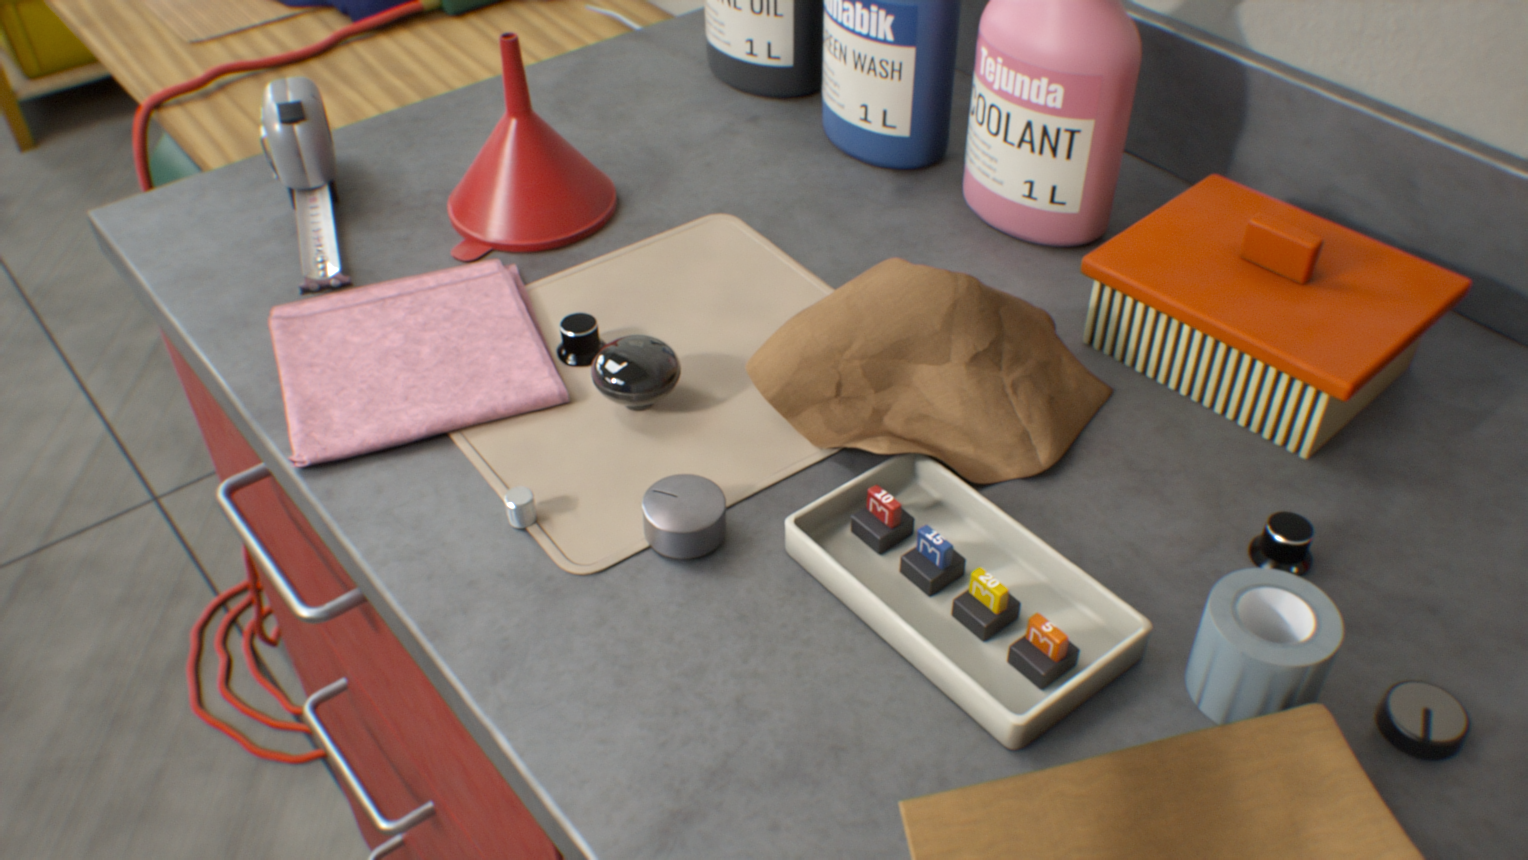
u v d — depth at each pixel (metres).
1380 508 0.678
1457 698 0.588
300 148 0.875
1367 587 0.638
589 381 0.762
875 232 0.880
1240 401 0.724
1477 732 0.574
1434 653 0.607
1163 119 0.916
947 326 0.681
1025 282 0.834
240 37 1.353
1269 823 0.506
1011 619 0.615
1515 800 0.548
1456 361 0.769
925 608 0.626
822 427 0.723
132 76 1.289
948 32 0.875
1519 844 0.533
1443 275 0.727
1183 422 0.731
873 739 0.575
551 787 0.559
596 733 0.579
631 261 0.854
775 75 1.007
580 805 0.552
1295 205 0.861
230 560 1.898
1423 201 0.789
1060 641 0.577
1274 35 0.844
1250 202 0.786
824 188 0.923
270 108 0.872
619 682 0.600
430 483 0.701
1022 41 0.788
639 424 0.733
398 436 0.716
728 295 0.825
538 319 0.808
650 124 0.996
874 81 0.898
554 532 0.670
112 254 0.896
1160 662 0.605
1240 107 0.862
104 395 2.184
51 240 2.542
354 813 1.400
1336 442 0.717
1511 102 0.744
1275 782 0.517
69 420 2.137
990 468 0.702
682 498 0.654
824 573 0.634
